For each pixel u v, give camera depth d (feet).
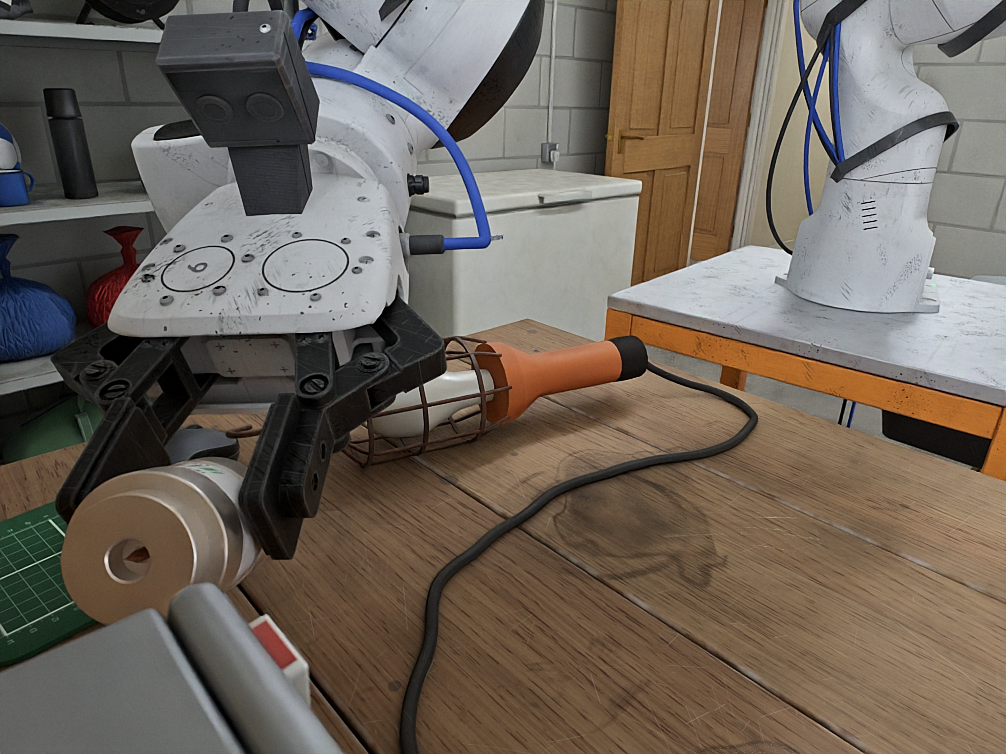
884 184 2.270
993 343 2.103
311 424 0.653
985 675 1.018
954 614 1.143
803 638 1.087
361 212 0.867
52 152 6.140
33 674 0.269
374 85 1.028
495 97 1.149
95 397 0.666
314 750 0.238
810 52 15.555
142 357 0.709
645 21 9.879
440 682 0.990
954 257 9.736
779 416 1.866
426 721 0.927
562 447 1.677
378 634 1.077
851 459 1.644
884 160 2.245
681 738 0.909
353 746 0.889
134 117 6.512
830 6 2.277
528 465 1.591
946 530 1.372
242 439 1.678
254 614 1.114
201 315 0.725
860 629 1.107
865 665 1.035
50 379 5.347
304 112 0.775
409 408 1.464
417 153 1.205
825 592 1.192
